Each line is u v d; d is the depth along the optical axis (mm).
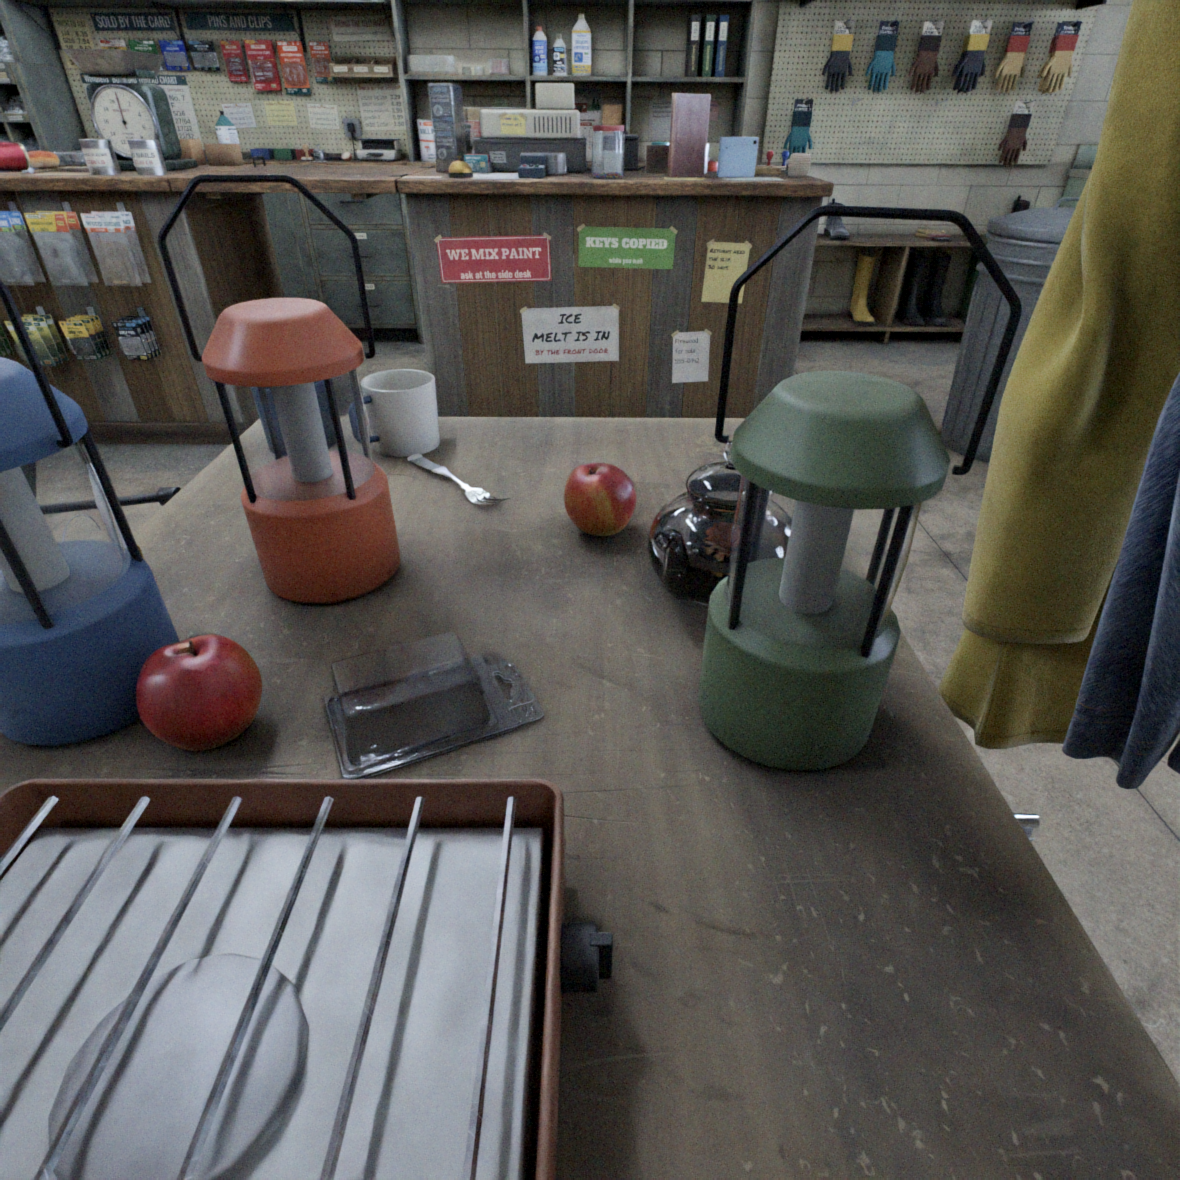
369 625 567
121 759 447
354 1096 254
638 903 368
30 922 308
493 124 2562
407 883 325
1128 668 467
